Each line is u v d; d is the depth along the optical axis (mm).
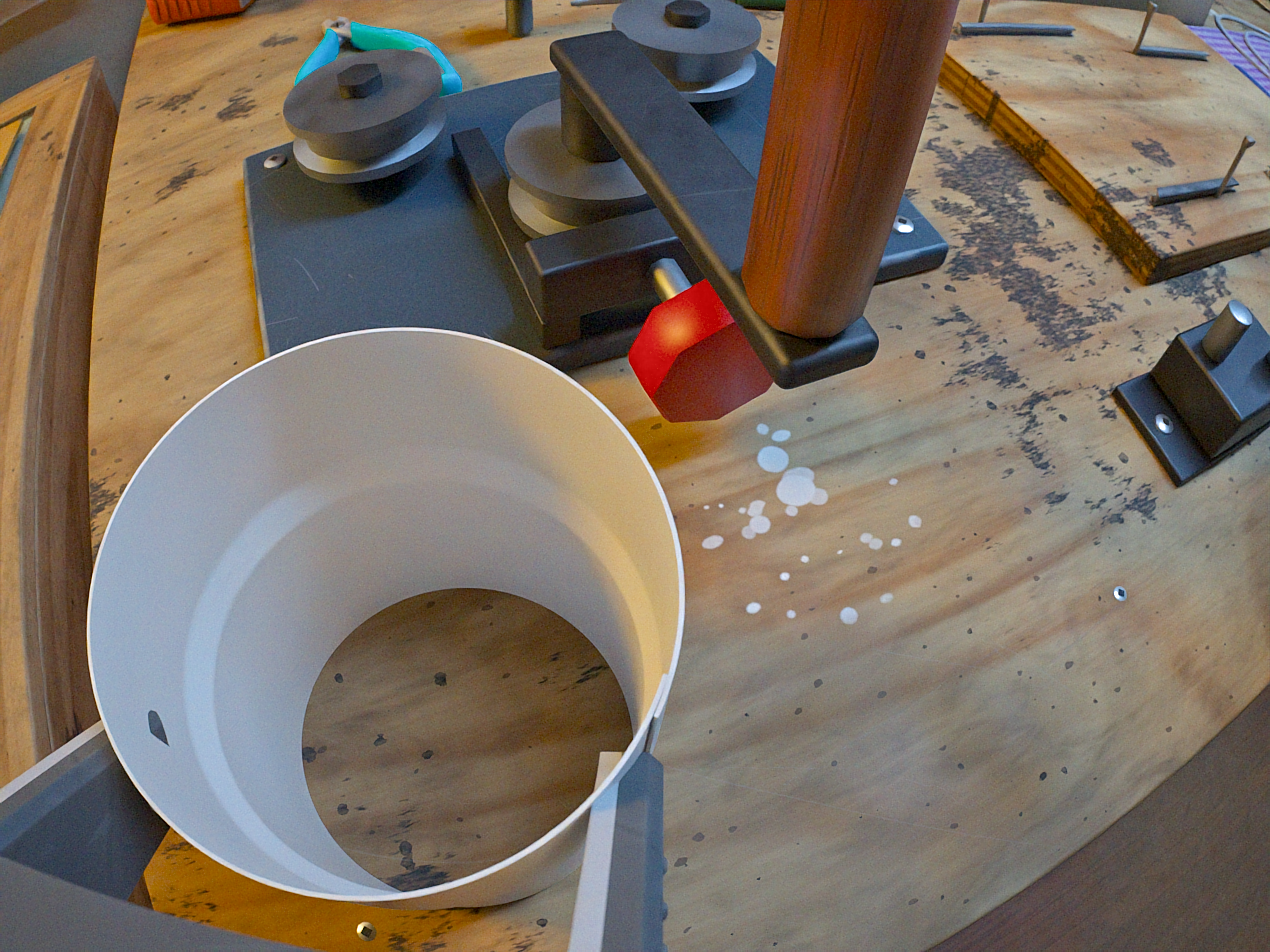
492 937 173
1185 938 862
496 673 209
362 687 205
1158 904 900
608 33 223
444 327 253
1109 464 247
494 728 201
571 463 153
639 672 163
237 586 157
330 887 122
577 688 207
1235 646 211
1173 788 997
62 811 87
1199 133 346
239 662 161
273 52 377
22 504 252
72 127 387
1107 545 231
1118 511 238
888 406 256
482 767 195
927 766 196
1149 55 392
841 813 190
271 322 254
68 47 449
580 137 233
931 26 97
